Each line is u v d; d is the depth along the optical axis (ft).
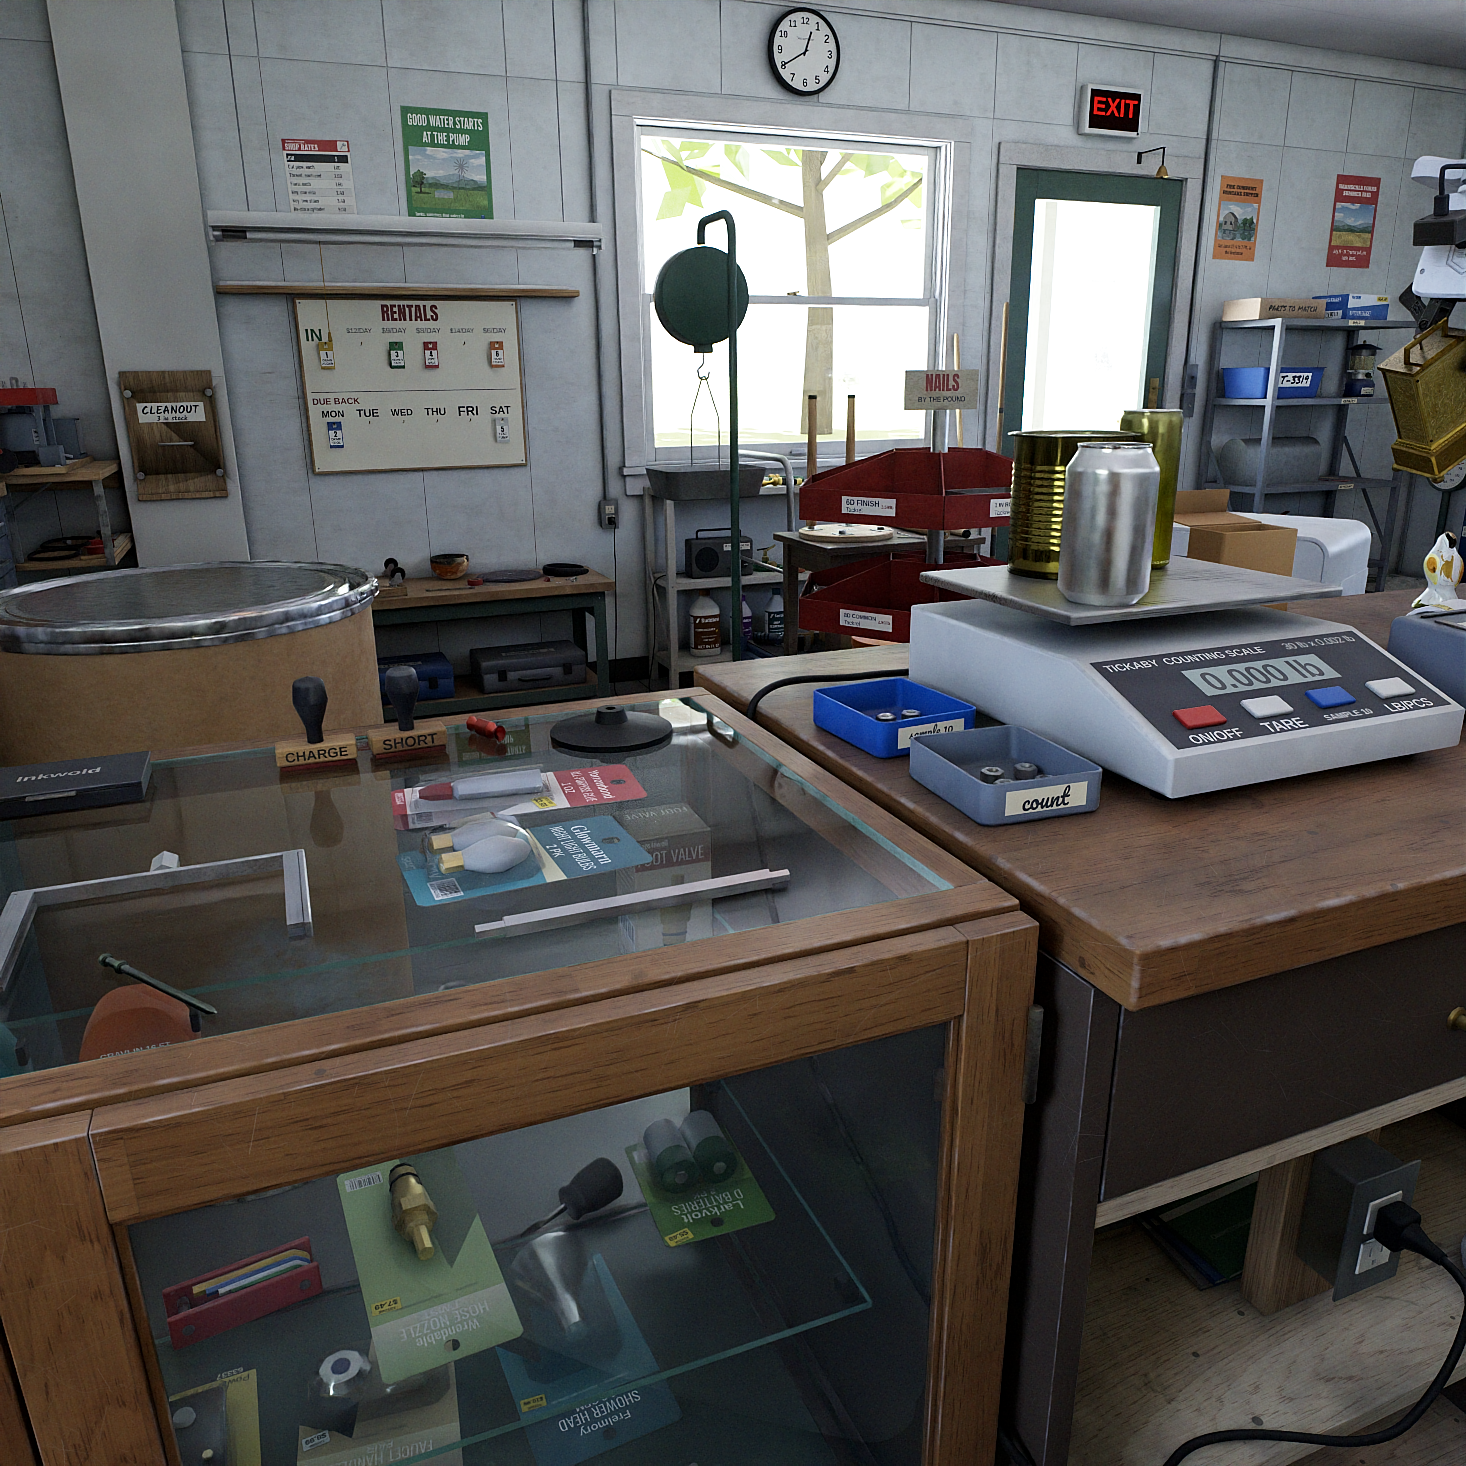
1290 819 2.359
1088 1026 1.981
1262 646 2.774
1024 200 15.669
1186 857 2.180
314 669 5.245
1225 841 2.252
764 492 14.355
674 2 13.216
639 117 13.418
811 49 13.867
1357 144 17.540
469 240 11.941
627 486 14.603
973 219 15.444
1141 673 2.597
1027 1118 2.196
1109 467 2.585
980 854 2.237
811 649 14.088
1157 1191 2.194
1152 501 2.626
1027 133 15.390
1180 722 2.454
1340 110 17.238
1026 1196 2.234
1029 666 2.762
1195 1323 3.038
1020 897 2.126
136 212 11.375
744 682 3.494
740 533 14.696
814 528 11.688
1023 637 2.837
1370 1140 2.950
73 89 10.892
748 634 15.222
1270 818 2.366
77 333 11.908
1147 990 1.865
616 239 13.686
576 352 13.935
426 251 12.974
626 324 14.013
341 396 13.016
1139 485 2.590
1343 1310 3.069
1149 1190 2.183
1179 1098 2.129
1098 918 1.939
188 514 12.334
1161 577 3.084
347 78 12.190
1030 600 2.783
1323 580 7.564
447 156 12.774
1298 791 2.518
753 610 15.840
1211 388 17.643
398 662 13.561
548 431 14.076
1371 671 2.748
